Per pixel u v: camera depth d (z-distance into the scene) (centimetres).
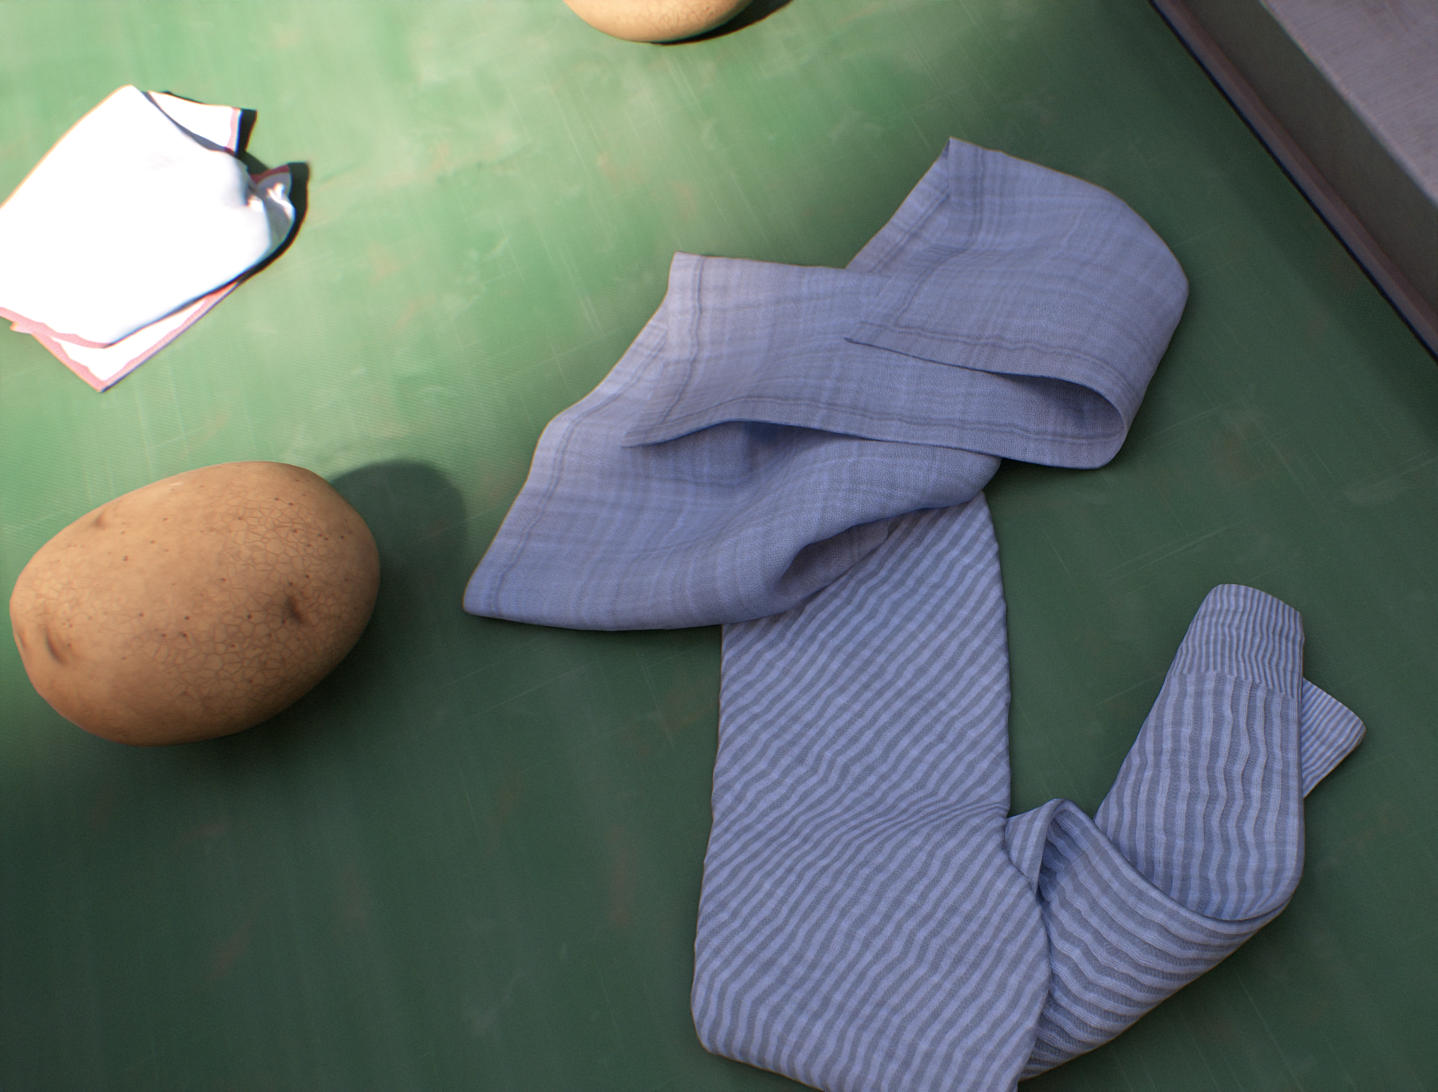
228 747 53.1
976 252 57.7
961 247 58.2
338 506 51.5
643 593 51.2
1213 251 56.6
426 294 62.2
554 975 47.1
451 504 56.7
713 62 66.1
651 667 51.9
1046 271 54.5
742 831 47.6
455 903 48.8
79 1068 48.2
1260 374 53.6
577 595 52.1
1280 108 57.6
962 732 48.3
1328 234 56.1
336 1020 47.6
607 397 57.6
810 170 62.1
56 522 59.3
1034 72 62.7
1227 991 43.5
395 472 57.9
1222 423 52.9
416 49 69.6
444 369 60.0
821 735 49.1
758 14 67.2
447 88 68.0
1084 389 54.0
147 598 48.2
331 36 71.0
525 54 68.3
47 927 50.8
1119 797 45.2
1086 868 42.8
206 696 48.9
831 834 46.4
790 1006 43.1
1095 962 41.1
